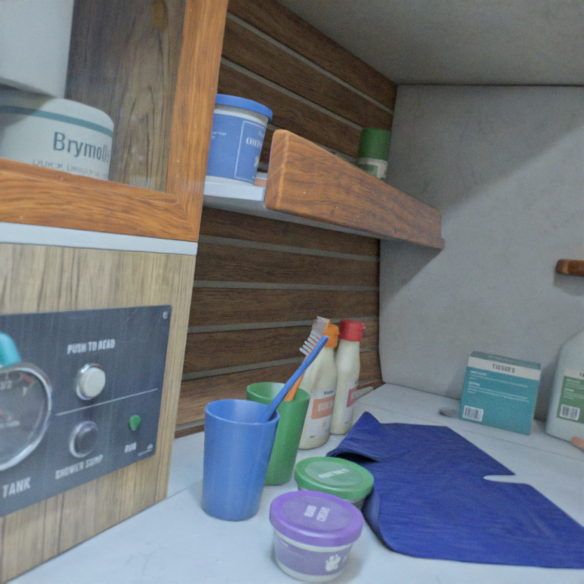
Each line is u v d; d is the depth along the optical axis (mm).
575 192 989
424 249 1109
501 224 1045
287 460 593
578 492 688
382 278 1147
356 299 1086
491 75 1003
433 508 585
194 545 459
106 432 437
